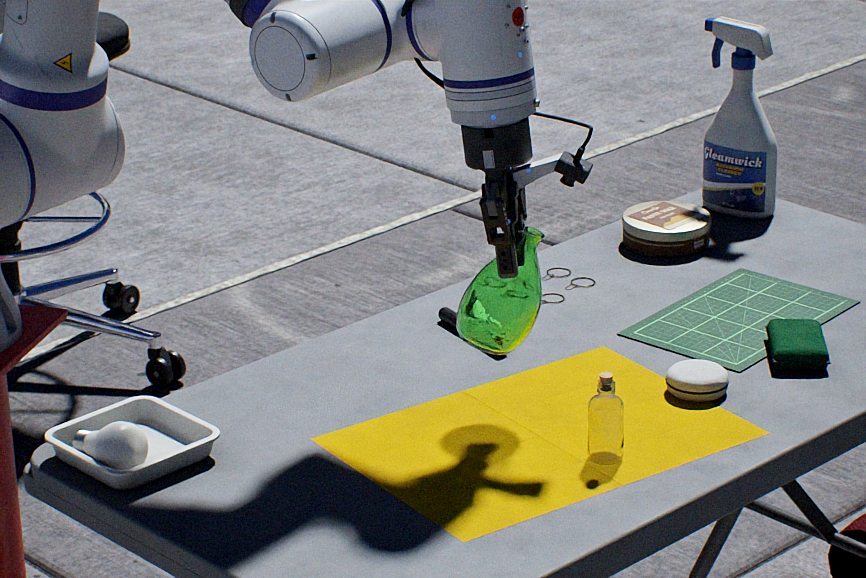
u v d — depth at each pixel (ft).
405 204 17.753
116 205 17.839
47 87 9.712
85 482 8.360
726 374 8.912
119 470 8.225
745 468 8.373
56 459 8.531
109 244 17.099
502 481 8.310
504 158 8.381
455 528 7.998
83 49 9.780
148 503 8.205
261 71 8.211
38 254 14.203
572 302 9.784
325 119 19.634
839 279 9.963
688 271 10.073
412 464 8.444
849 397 8.897
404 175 18.343
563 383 9.052
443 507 8.139
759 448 8.516
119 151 10.167
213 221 17.493
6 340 9.792
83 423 8.613
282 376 9.158
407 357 9.302
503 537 7.936
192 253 16.909
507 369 9.182
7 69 9.727
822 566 12.596
